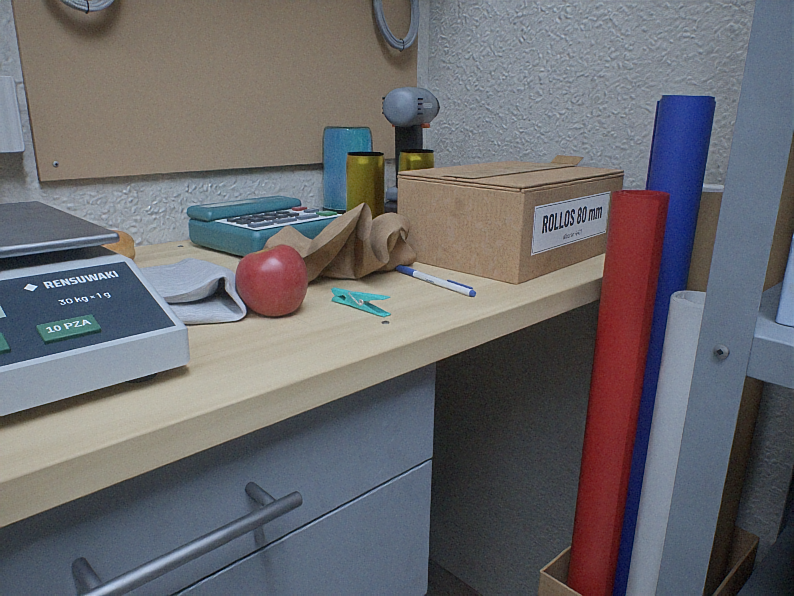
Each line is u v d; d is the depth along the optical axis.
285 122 0.995
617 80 0.934
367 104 1.101
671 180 0.695
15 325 0.413
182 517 0.458
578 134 0.997
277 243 0.755
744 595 0.738
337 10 1.015
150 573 0.399
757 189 0.410
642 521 0.719
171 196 0.906
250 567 0.514
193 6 0.855
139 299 0.468
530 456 1.197
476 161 1.155
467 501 1.350
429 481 0.660
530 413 1.177
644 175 0.932
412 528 0.658
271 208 0.916
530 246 0.727
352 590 0.612
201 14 0.865
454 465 1.358
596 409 0.726
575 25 0.965
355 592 0.616
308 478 0.537
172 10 0.837
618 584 0.853
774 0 0.383
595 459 0.739
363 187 0.838
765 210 0.409
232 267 0.781
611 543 0.766
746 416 0.804
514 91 1.067
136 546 0.437
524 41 1.035
